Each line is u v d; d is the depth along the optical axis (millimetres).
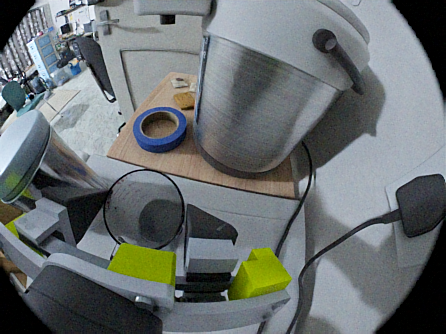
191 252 53
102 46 401
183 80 405
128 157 244
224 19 81
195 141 258
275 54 81
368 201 111
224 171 242
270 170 240
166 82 398
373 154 116
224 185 249
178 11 83
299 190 278
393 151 84
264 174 247
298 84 94
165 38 399
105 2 232
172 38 399
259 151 178
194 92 385
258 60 92
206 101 166
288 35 66
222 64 115
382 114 101
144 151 257
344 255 118
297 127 138
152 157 253
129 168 192
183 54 455
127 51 439
